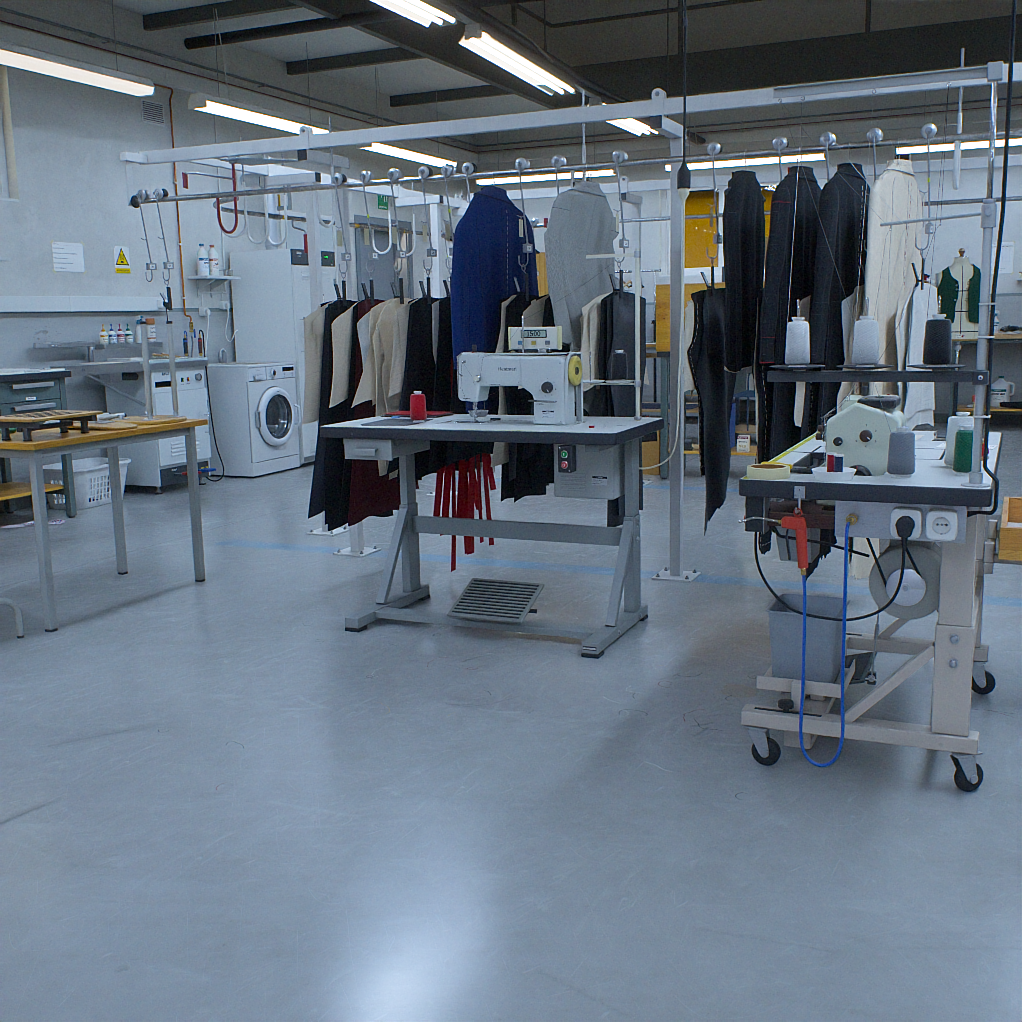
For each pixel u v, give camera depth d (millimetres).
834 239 3969
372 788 2849
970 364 11242
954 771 2876
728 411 4606
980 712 3288
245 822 2671
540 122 4677
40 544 4305
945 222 11123
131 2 7772
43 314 7415
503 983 2005
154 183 8291
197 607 4697
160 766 3020
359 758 3045
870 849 2471
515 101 11669
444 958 2087
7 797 2843
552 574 5154
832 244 3958
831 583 4871
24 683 3747
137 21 8053
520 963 2065
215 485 8192
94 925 2228
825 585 4838
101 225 7839
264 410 8495
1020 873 2353
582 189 4429
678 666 3776
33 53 6171
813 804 2702
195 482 5081
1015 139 9986
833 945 2102
